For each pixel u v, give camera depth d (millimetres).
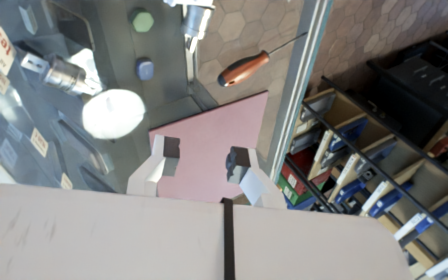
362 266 135
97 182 614
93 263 106
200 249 120
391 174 2049
